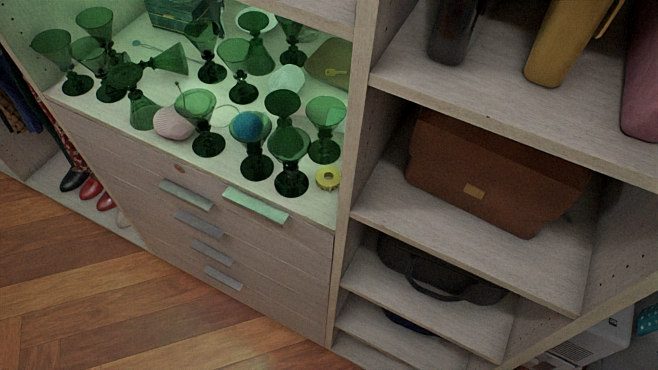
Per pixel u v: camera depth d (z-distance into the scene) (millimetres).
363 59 467
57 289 1665
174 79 1017
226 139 922
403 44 509
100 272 1709
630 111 428
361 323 1262
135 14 1130
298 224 858
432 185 724
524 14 550
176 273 1716
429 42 481
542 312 802
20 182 1929
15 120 1551
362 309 1285
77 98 974
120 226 1716
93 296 1655
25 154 1787
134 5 1116
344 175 652
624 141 436
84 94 981
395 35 518
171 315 1624
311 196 849
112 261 1736
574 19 406
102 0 1025
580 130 443
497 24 536
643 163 421
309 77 1035
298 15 467
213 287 1689
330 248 872
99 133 996
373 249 1043
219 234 1096
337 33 460
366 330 1251
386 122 703
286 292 1239
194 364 1531
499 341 931
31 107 1339
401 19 515
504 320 957
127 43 1083
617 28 540
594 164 431
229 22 1142
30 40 909
